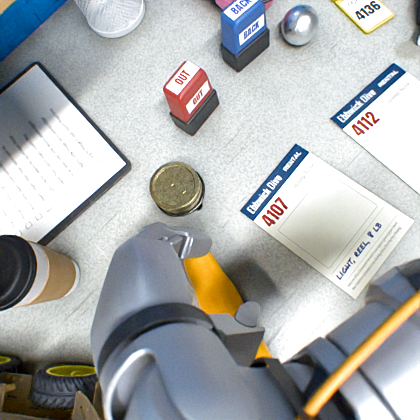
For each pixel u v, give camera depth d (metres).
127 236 0.391
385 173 0.363
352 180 0.364
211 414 0.113
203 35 0.446
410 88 0.380
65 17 0.493
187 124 0.383
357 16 0.413
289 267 0.354
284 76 0.412
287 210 0.367
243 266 0.361
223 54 0.415
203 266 0.335
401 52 0.396
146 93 0.437
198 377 0.125
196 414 0.112
